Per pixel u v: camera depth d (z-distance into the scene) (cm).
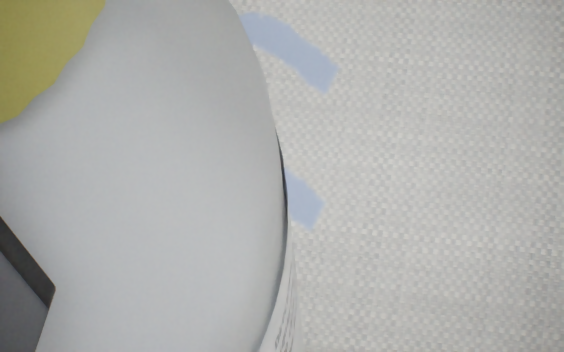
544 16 30.4
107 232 13.7
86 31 12.4
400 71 30.4
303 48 31.0
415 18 30.8
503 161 29.3
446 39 30.5
